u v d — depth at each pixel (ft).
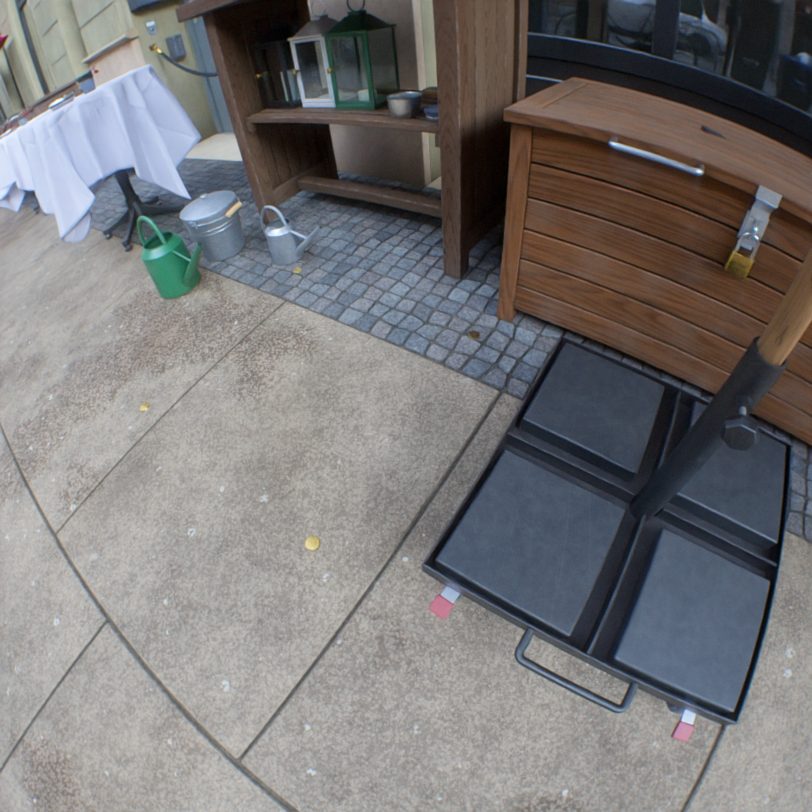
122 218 5.605
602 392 2.496
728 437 1.180
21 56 8.095
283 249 4.360
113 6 5.118
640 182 2.124
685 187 1.965
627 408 2.408
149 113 4.121
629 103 2.433
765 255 1.895
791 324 0.962
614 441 2.283
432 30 3.946
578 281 2.935
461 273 4.037
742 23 4.168
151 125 4.252
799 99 4.504
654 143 1.856
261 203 4.910
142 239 4.236
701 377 2.800
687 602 1.697
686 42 5.291
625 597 1.881
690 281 2.363
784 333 0.997
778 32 3.758
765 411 2.578
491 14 2.496
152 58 6.371
